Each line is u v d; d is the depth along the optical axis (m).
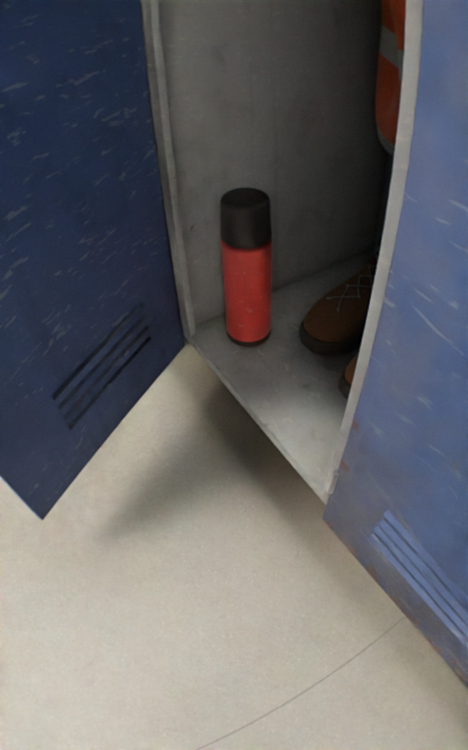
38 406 0.501
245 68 0.520
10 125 0.320
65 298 0.485
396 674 0.522
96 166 0.446
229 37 0.472
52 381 0.512
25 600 0.617
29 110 0.330
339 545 0.688
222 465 0.804
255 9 0.455
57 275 0.460
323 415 0.664
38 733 0.445
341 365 0.729
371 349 0.330
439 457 0.305
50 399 0.518
